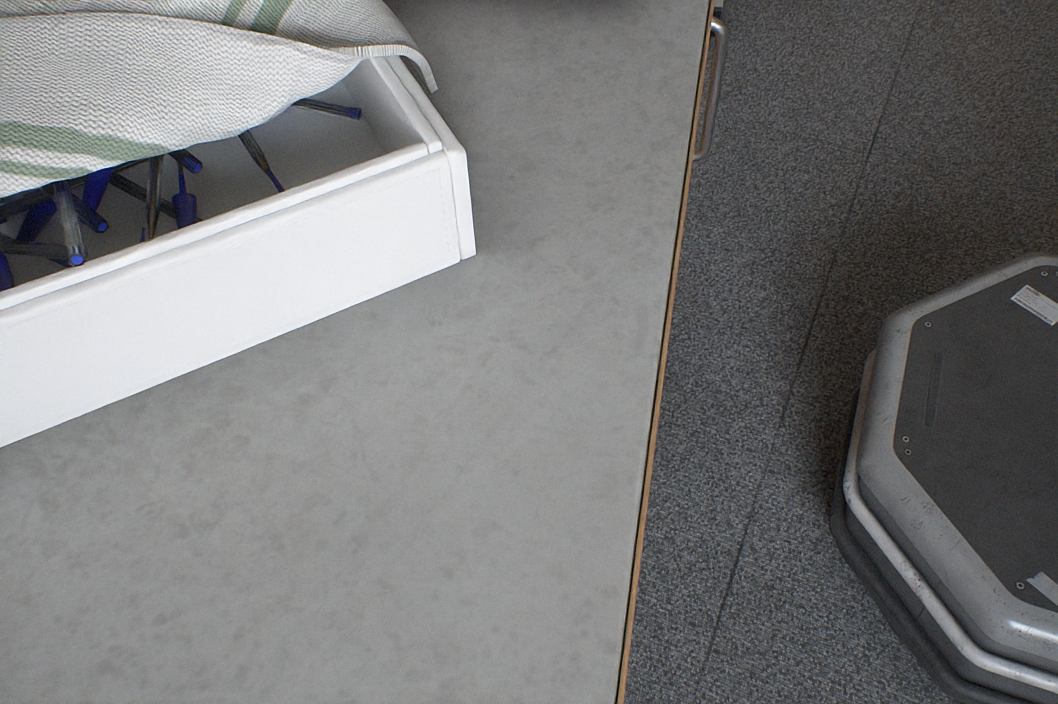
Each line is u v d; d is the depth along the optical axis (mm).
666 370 1521
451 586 369
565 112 510
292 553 378
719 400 1490
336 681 351
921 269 1622
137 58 421
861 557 1241
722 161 1767
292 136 485
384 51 430
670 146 495
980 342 1220
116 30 423
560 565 373
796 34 1951
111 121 406
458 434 405
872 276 1616
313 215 396
